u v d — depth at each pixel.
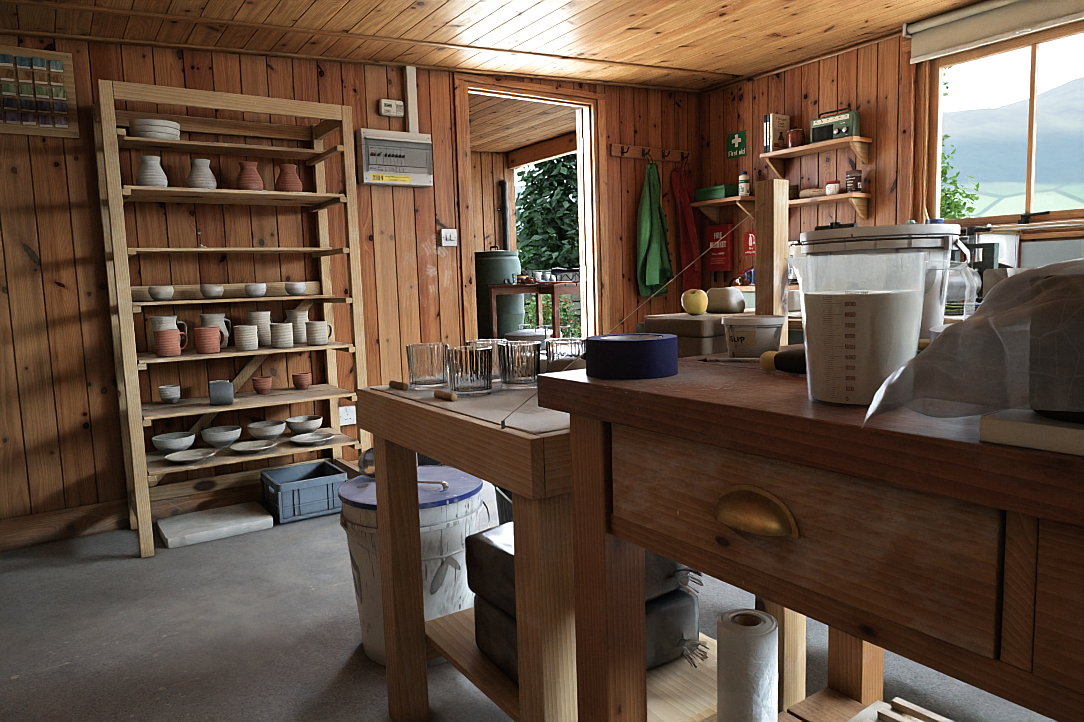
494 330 6.046
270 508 3.153
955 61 3.435
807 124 4.062
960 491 0.530
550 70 3.877
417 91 3.618
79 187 2.863
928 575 0.590
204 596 2.322
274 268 3.297
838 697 1.317
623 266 4.435
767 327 1.079
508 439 1.058
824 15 3.279
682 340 1.449
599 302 4.351
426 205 3.688
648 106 4.456
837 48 3.835
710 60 3.924
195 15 2.684
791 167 4.171
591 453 0.945
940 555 0.581
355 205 3.024
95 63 2.863
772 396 0.747
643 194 4.371
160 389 2.921
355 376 3.094
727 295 1.985
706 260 4.764
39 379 2.834
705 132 4.679
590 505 0.957
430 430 1.277
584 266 4.416
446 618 1.683
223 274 3.179
